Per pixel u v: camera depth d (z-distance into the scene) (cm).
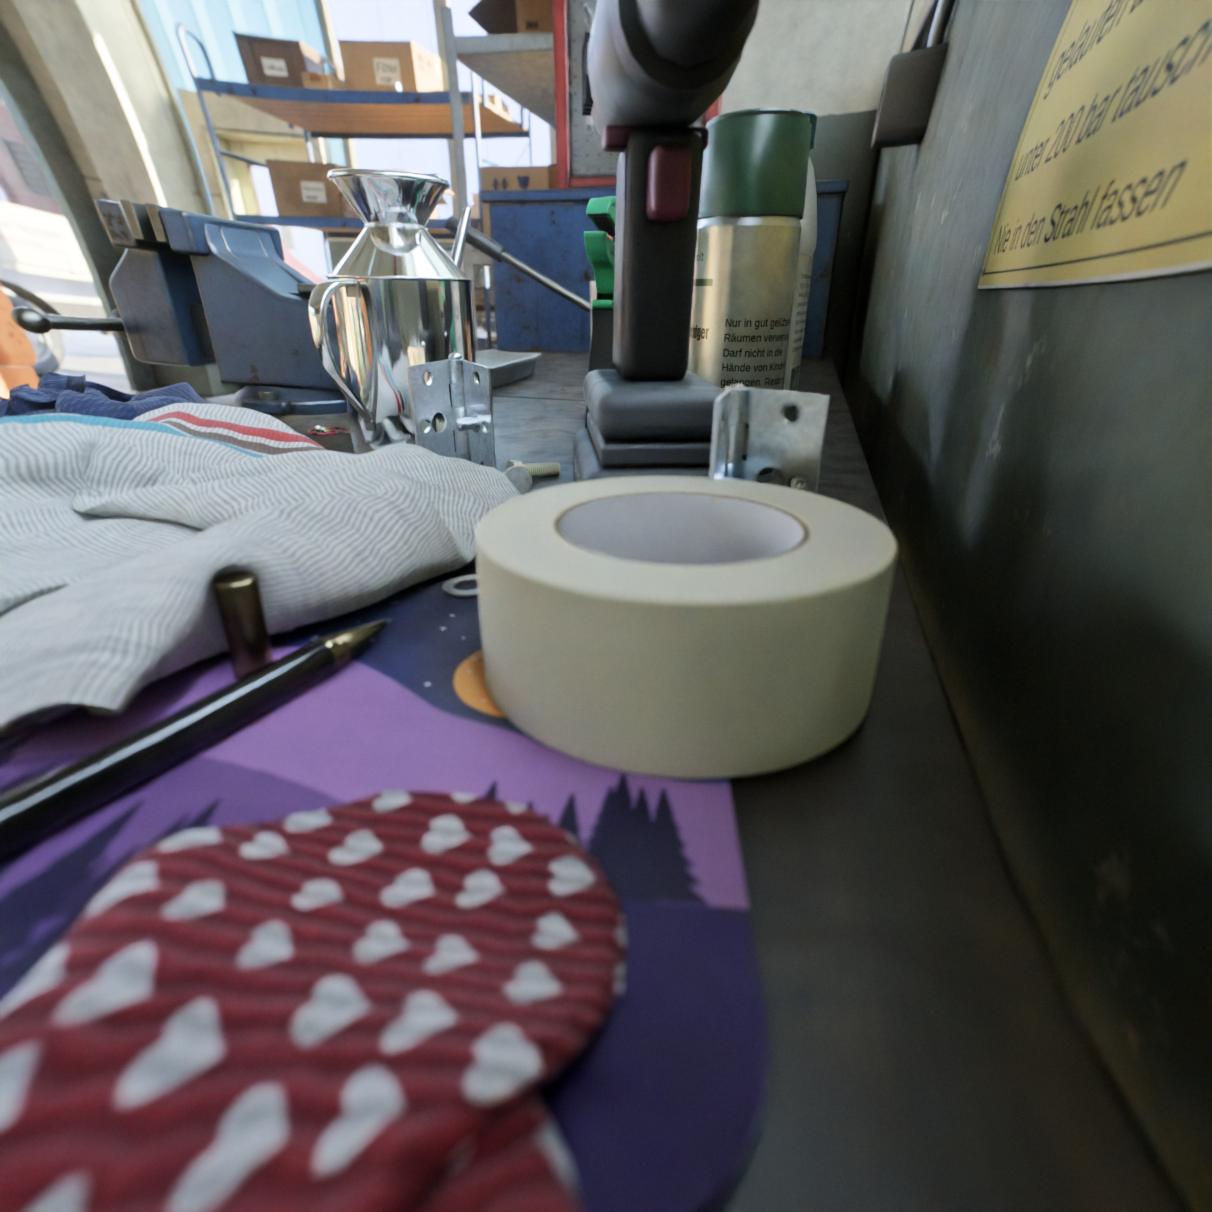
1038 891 28.2
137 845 16.4
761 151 40.4
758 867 16.2
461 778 18.5
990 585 37.6
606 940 13.3
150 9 603.4
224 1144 10.1
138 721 20.9
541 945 13.1
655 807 17.5
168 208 69.2
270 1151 9.9
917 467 62.3
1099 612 25.2
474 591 29.4
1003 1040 12.9
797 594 17.0
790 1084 12.0
